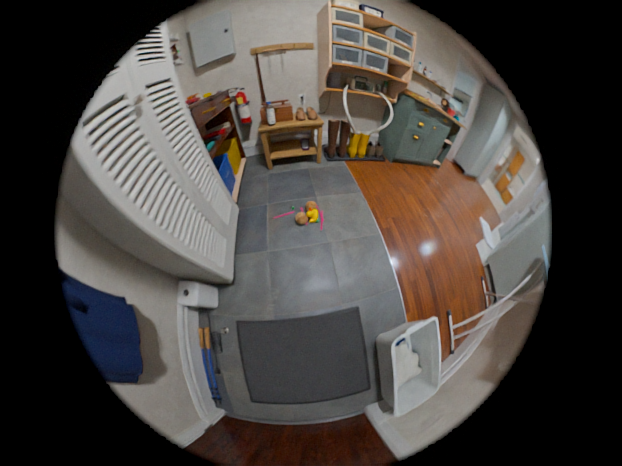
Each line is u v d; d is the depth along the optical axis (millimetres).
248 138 1337
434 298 654
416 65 473
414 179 1262
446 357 375
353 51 481
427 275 748
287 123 975
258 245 931
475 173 1338
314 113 984
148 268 404
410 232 932
